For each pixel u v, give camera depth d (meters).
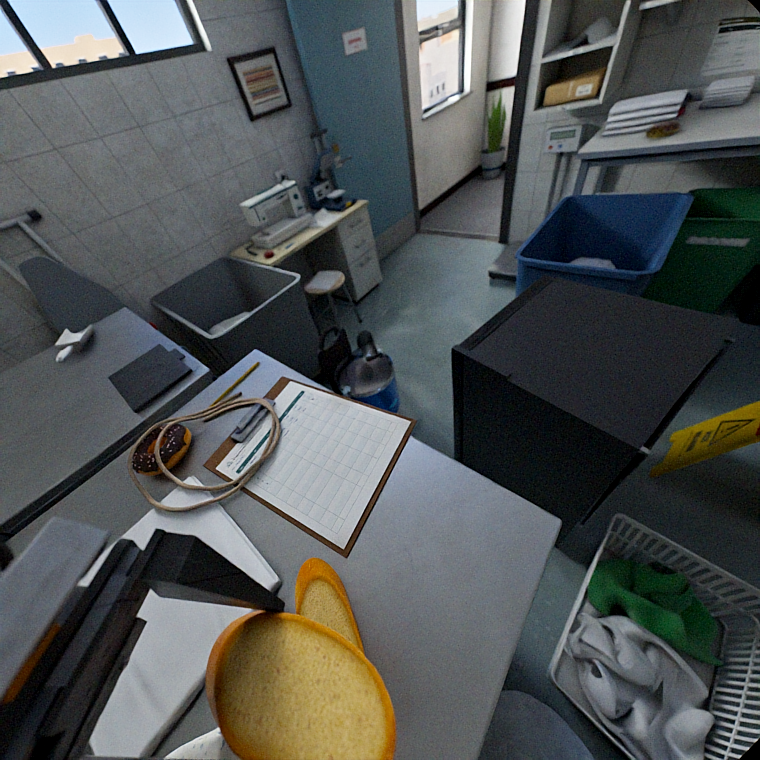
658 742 0.858
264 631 0.213
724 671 0.945
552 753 0.665
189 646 0.360
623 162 1.589
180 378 0.738
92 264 1.681
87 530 0.146
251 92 1.951
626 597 0.988
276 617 0.218
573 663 1.006
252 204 1.887
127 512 0.518
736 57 1.601
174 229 1.900
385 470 0.464
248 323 1.480
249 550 0.419
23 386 0.889
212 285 2.115
